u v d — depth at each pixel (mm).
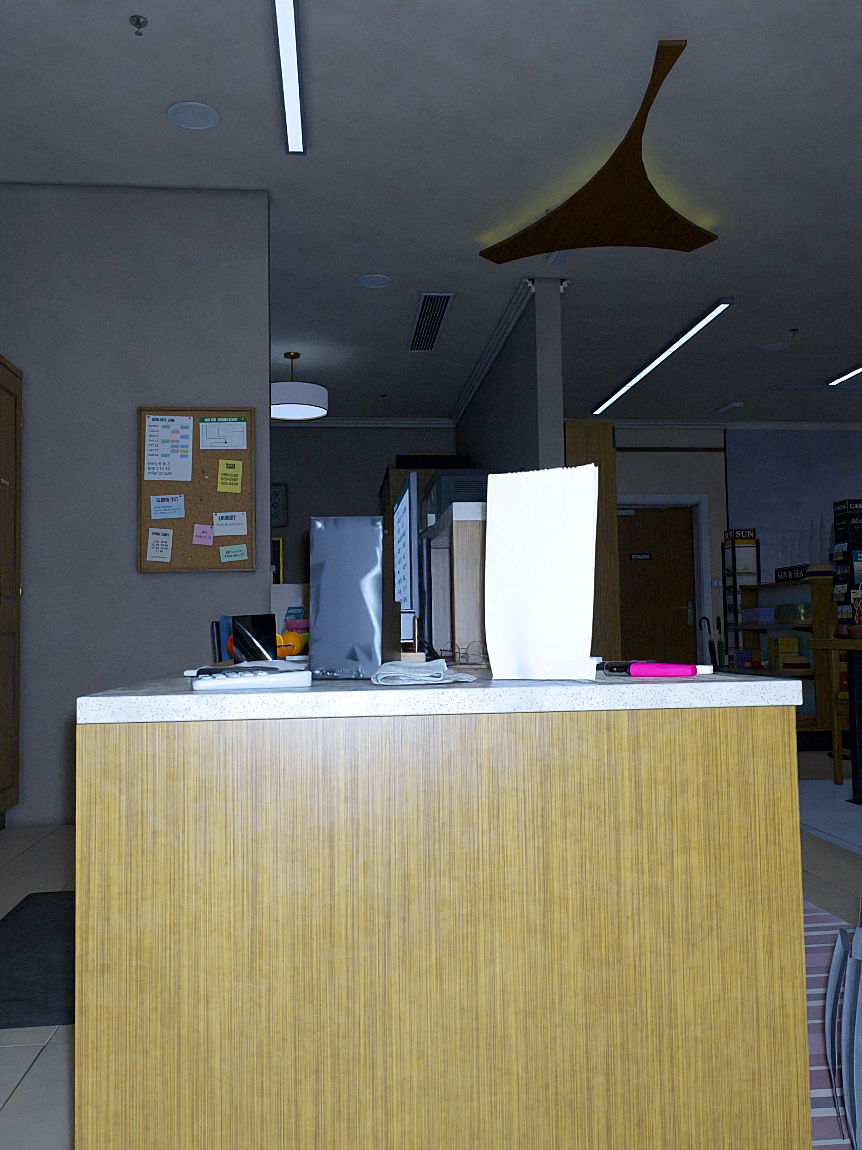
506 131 4084
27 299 4444
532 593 1276
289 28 3314
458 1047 1108
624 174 4288
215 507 4462
